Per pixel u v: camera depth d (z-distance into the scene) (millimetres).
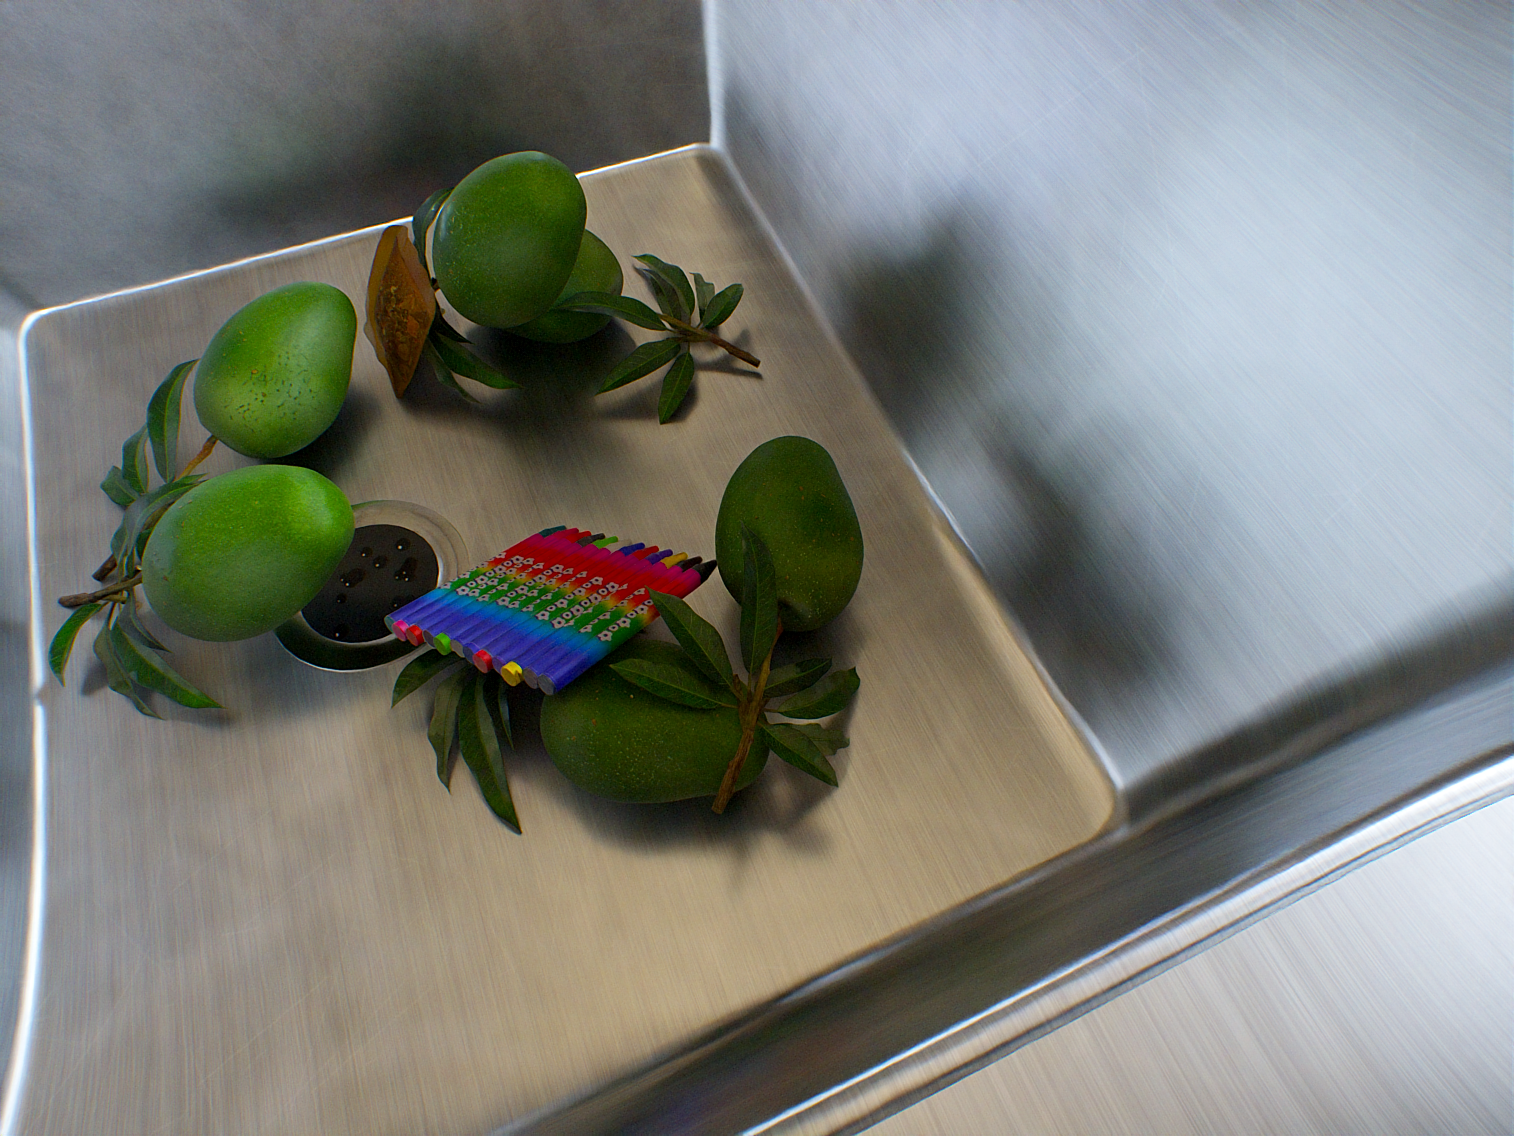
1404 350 183
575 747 300
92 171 413
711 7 458
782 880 322
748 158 490
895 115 336
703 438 422
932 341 363
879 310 399
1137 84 225
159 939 309
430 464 412
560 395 434
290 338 377
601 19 448
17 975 301
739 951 310
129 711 350
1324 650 228
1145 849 175
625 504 403
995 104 279
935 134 315
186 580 300
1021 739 350
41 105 389
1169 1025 55
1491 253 164
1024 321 301
